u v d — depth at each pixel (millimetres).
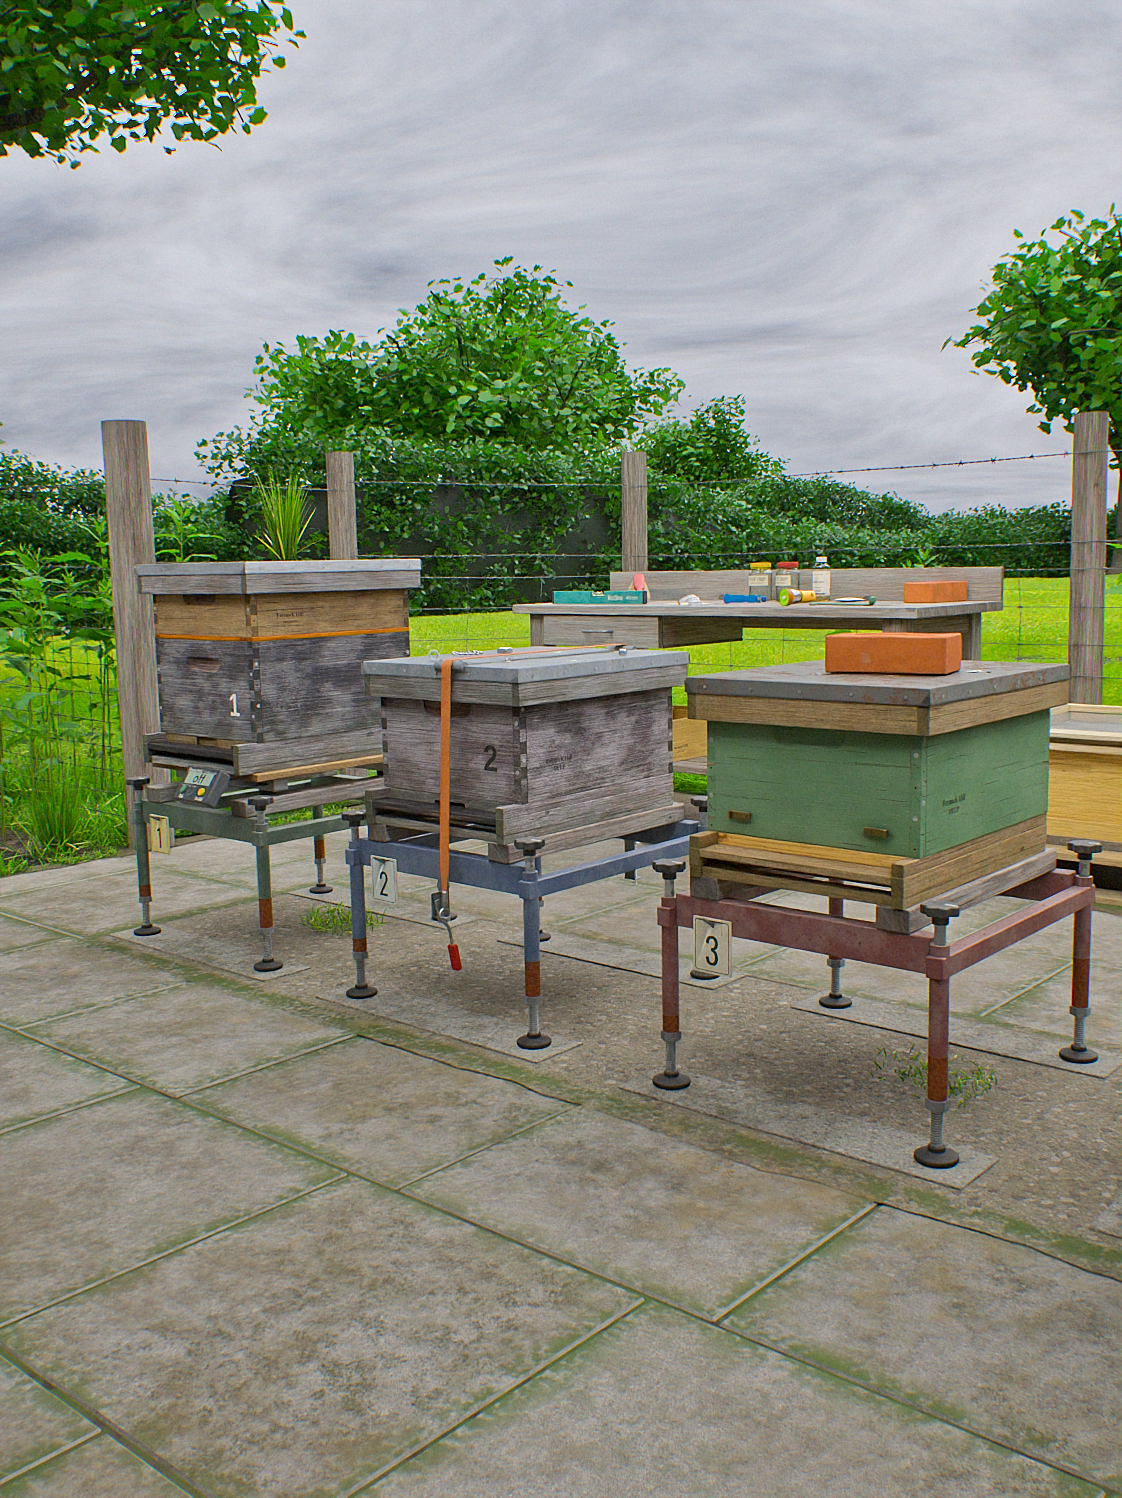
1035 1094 2481
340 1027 2914
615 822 3000
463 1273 1897
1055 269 42827
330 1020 2960
